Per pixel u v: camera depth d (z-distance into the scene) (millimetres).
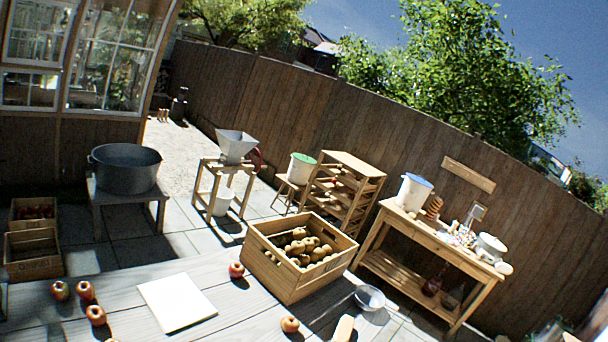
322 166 2876
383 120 3046
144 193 1895
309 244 1188
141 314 652
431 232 2159
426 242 2192
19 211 1163
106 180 1602
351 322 946
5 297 348
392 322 2123
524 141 2859
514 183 2145
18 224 1034
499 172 2249
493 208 2291
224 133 2660
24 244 1025
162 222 2099
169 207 2538
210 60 5282
